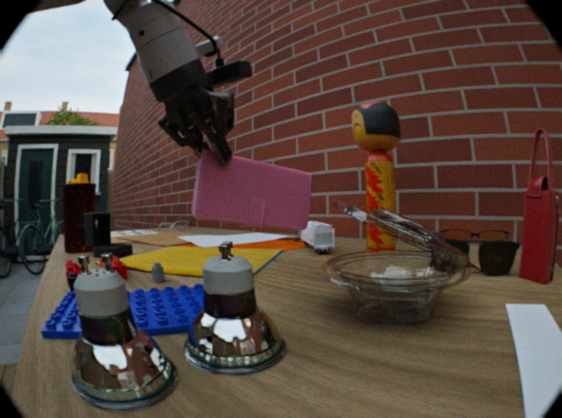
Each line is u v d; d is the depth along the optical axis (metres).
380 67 0.633
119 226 2.718
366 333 0.167
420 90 0.565
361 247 0.561
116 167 2.840
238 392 0.107
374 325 0.179
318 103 0.794
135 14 0.199
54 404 0.060
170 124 0.352
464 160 0.510
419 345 0.137
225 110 0.301
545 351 0.076
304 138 0.841
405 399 0.089
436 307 0.193
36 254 2.340
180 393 0.100
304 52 0.813
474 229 0.502
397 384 0.103
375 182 0.488
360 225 0.724
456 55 0.469
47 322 0.120
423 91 0.559
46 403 0.058
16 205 2.670
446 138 0.536
